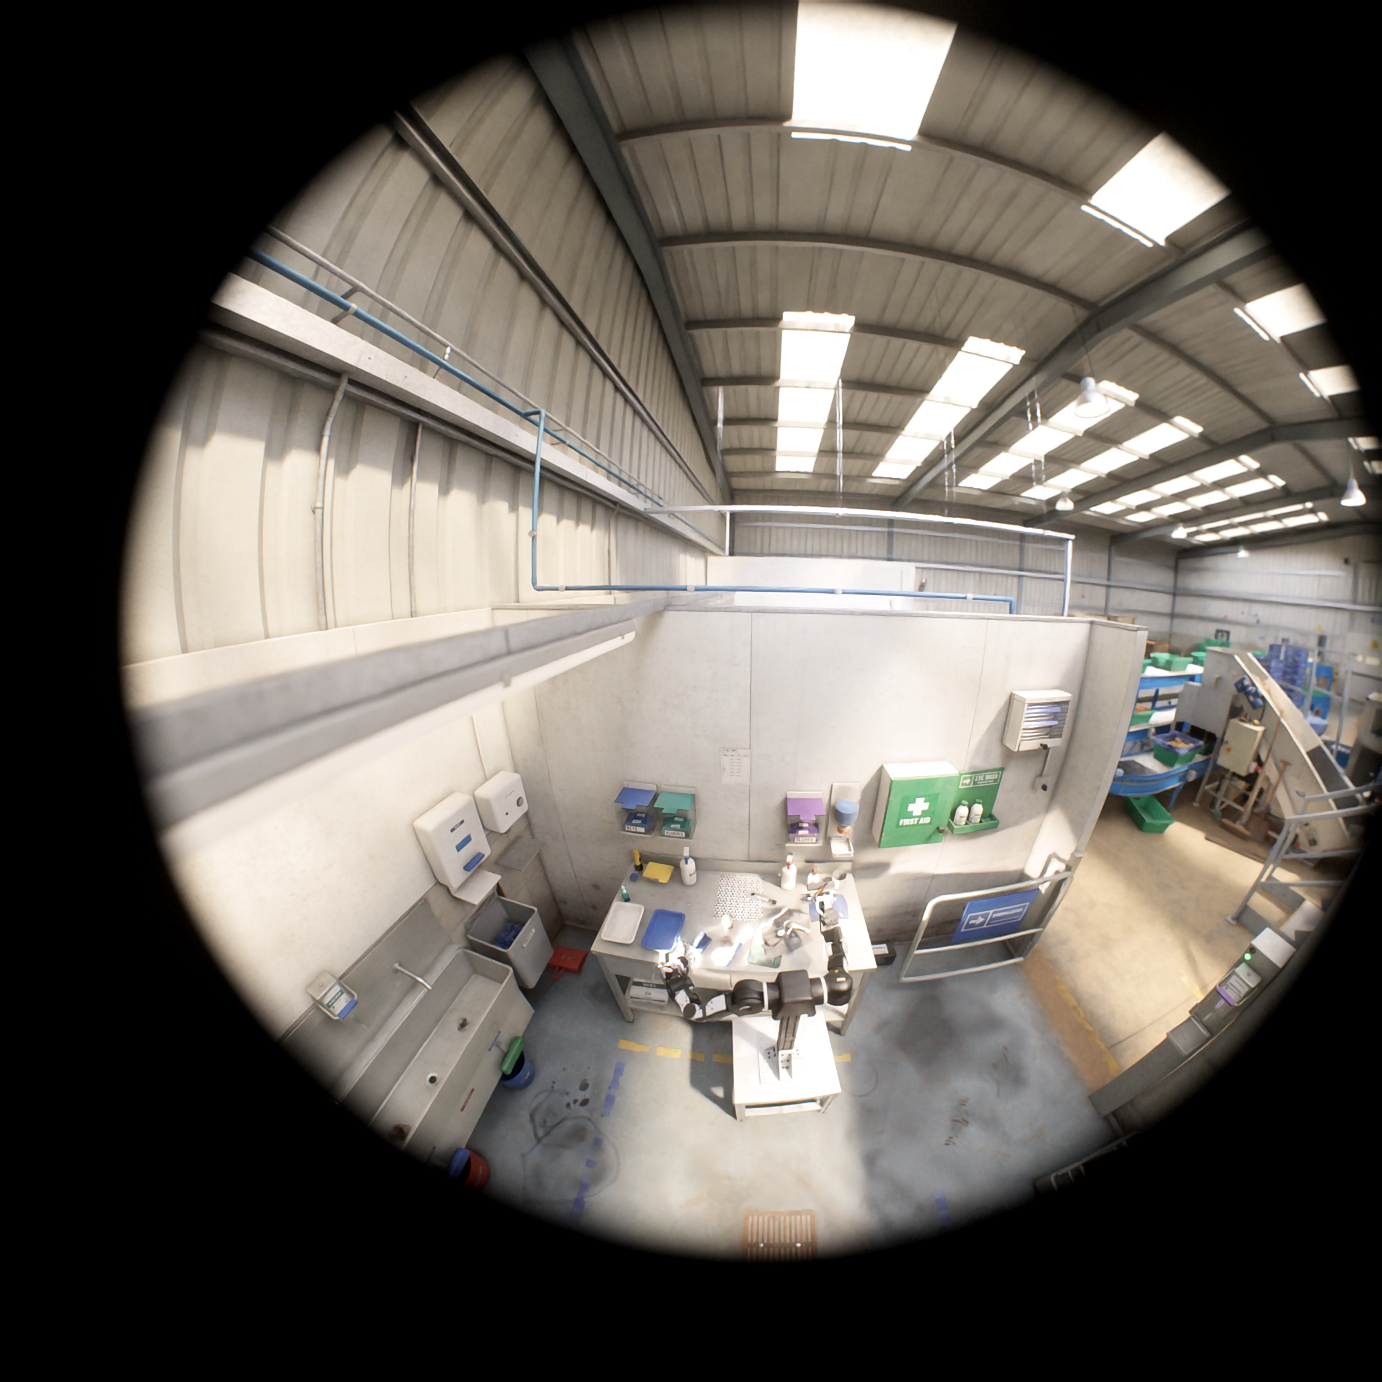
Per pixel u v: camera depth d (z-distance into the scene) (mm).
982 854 1669
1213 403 2807
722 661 1522
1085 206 1137
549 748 1613
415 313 749
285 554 532
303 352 381
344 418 647
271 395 365
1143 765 2597
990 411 5078
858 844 1656
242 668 389
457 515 1278
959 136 1024
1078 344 2825
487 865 1293
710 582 7884
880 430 6472
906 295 3152
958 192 1582
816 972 1076
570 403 2084
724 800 1626
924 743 1562
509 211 936
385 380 666
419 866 902
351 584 790
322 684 206
